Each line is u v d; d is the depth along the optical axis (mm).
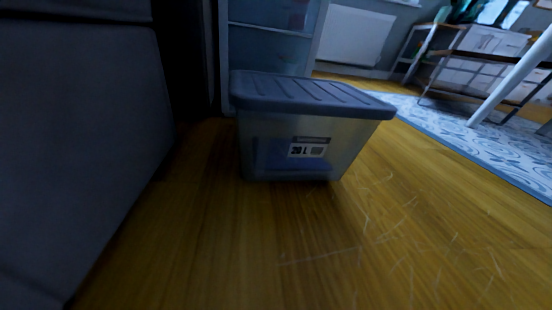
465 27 2106
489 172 715
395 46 2536
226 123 767
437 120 1245
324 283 305
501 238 439
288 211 421
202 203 408
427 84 1609
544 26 2529
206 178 476
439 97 2084
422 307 295
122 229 335
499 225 476
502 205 549
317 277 311
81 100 204
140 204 384
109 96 246
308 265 326
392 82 2650
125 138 283
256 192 458
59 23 183
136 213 366
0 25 138
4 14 165
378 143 804
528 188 650
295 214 417
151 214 368
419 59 2345
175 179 458
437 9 2306
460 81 2511
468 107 1799
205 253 319
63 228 192
